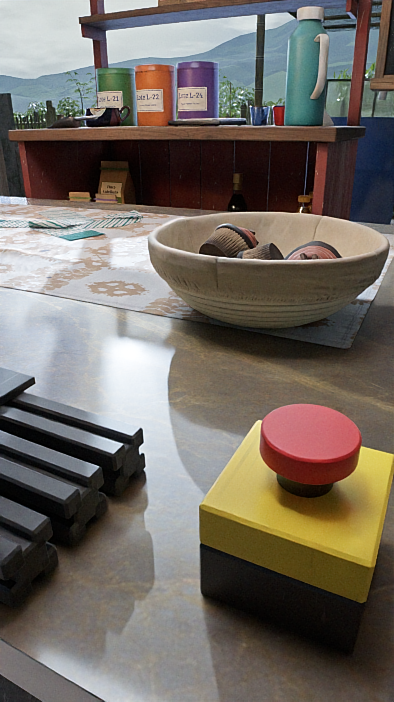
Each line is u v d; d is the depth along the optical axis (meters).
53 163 1.644
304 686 0.173
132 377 0.392
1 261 0.724
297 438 0.184
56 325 0.493
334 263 0.392
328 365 0.408
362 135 1.471
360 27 1.368
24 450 0.256
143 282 0.620
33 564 0.207
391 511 0.254
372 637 0.190
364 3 1.339
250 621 0.198
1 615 0.200
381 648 0.186
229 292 0.409
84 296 0.573
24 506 0.220
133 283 0.617
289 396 0.363
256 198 1.747
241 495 0.191
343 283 0.407
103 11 1.709
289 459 0.175
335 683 0.174
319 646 0.187
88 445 0.260
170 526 0.246
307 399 0.358
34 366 0.411
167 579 0.217
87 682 0.175
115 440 0.273
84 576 0.219
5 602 0.203
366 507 0.184
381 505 0.185
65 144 1.679
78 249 0.787
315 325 0.486
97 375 0.395
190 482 0.277
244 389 0.373
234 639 0.191
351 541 0.169
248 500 0.188
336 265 0.393
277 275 0.389
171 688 0.173
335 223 0.559
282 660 0.182
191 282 0.424
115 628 0.195
